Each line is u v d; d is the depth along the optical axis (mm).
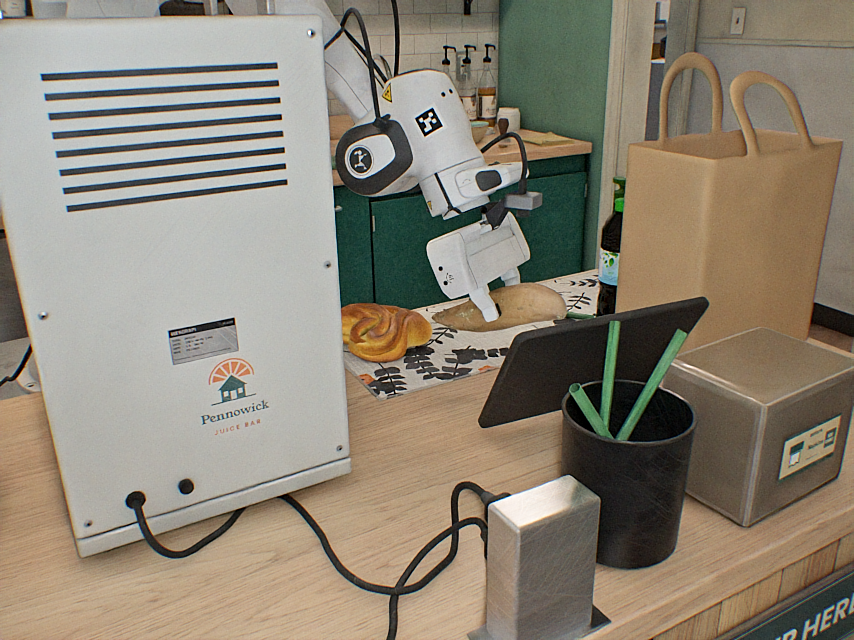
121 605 660
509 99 3304
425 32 3110
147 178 619
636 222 1046
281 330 722
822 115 3329
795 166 992
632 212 1048
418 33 3097
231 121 638
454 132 931
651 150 995
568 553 585
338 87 1067
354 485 822
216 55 616
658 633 666
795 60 3388
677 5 3810
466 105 3183
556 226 2937
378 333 1107
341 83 1064
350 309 1164
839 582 876
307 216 699
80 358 638
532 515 564
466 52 3140
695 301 856
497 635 607
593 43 2796
